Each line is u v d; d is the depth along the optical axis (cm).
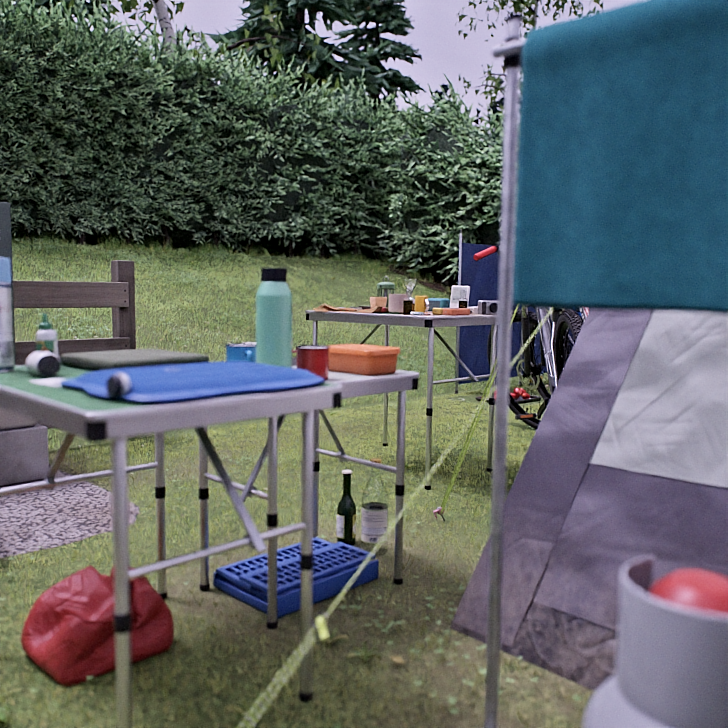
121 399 112.5
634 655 75.4
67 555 215.4
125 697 113.0
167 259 784.1
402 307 298.1
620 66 98.6
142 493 281.0
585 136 102.7
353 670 152.6
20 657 156.1
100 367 150.7
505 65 115.6
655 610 72.7
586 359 184.6
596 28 100.7
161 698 141.3
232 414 120.0
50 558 212.9
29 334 488.2
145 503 268.1
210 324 589.8
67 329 503.8
